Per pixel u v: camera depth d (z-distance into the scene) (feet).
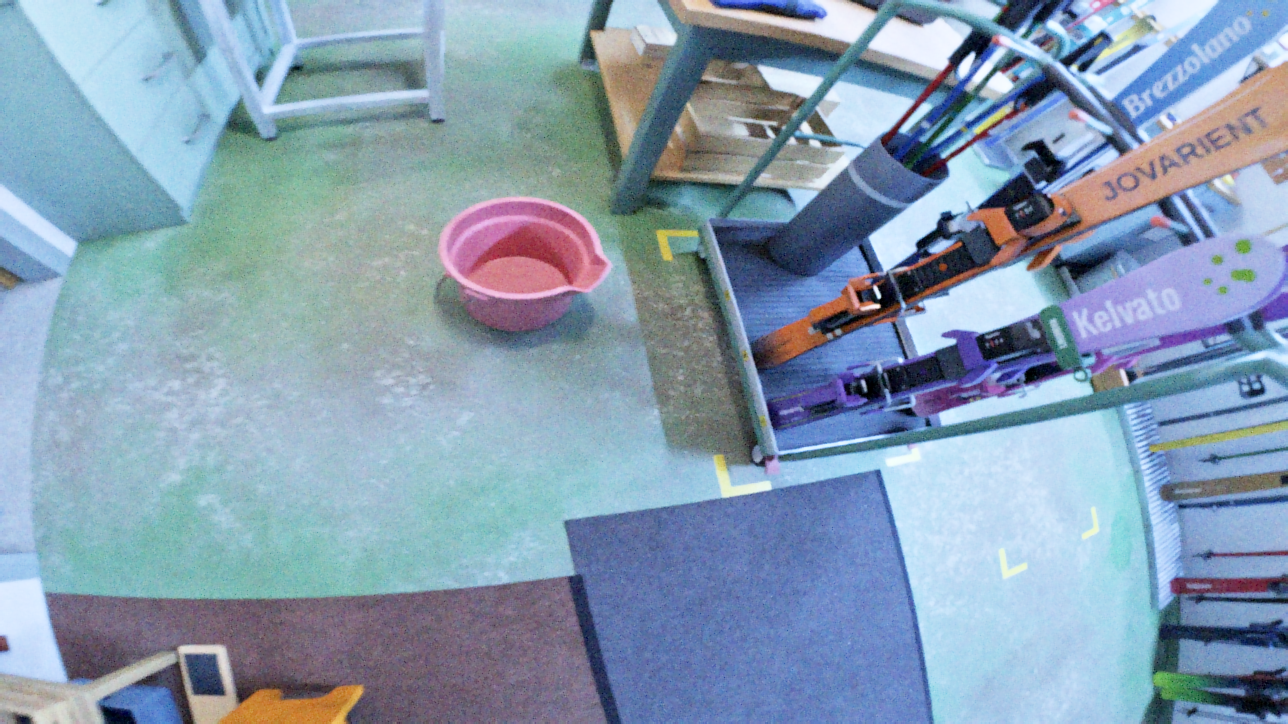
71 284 2.792
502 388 3.541
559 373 3.684
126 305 2.921
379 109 4.131
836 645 3.428
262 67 3.993
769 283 3.850
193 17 2.285
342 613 2.707
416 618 2.830
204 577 2.514
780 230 3.809
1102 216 1.429
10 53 0.967
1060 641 3.963
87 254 2.905
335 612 2.696
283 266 3.401
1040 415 1.555
